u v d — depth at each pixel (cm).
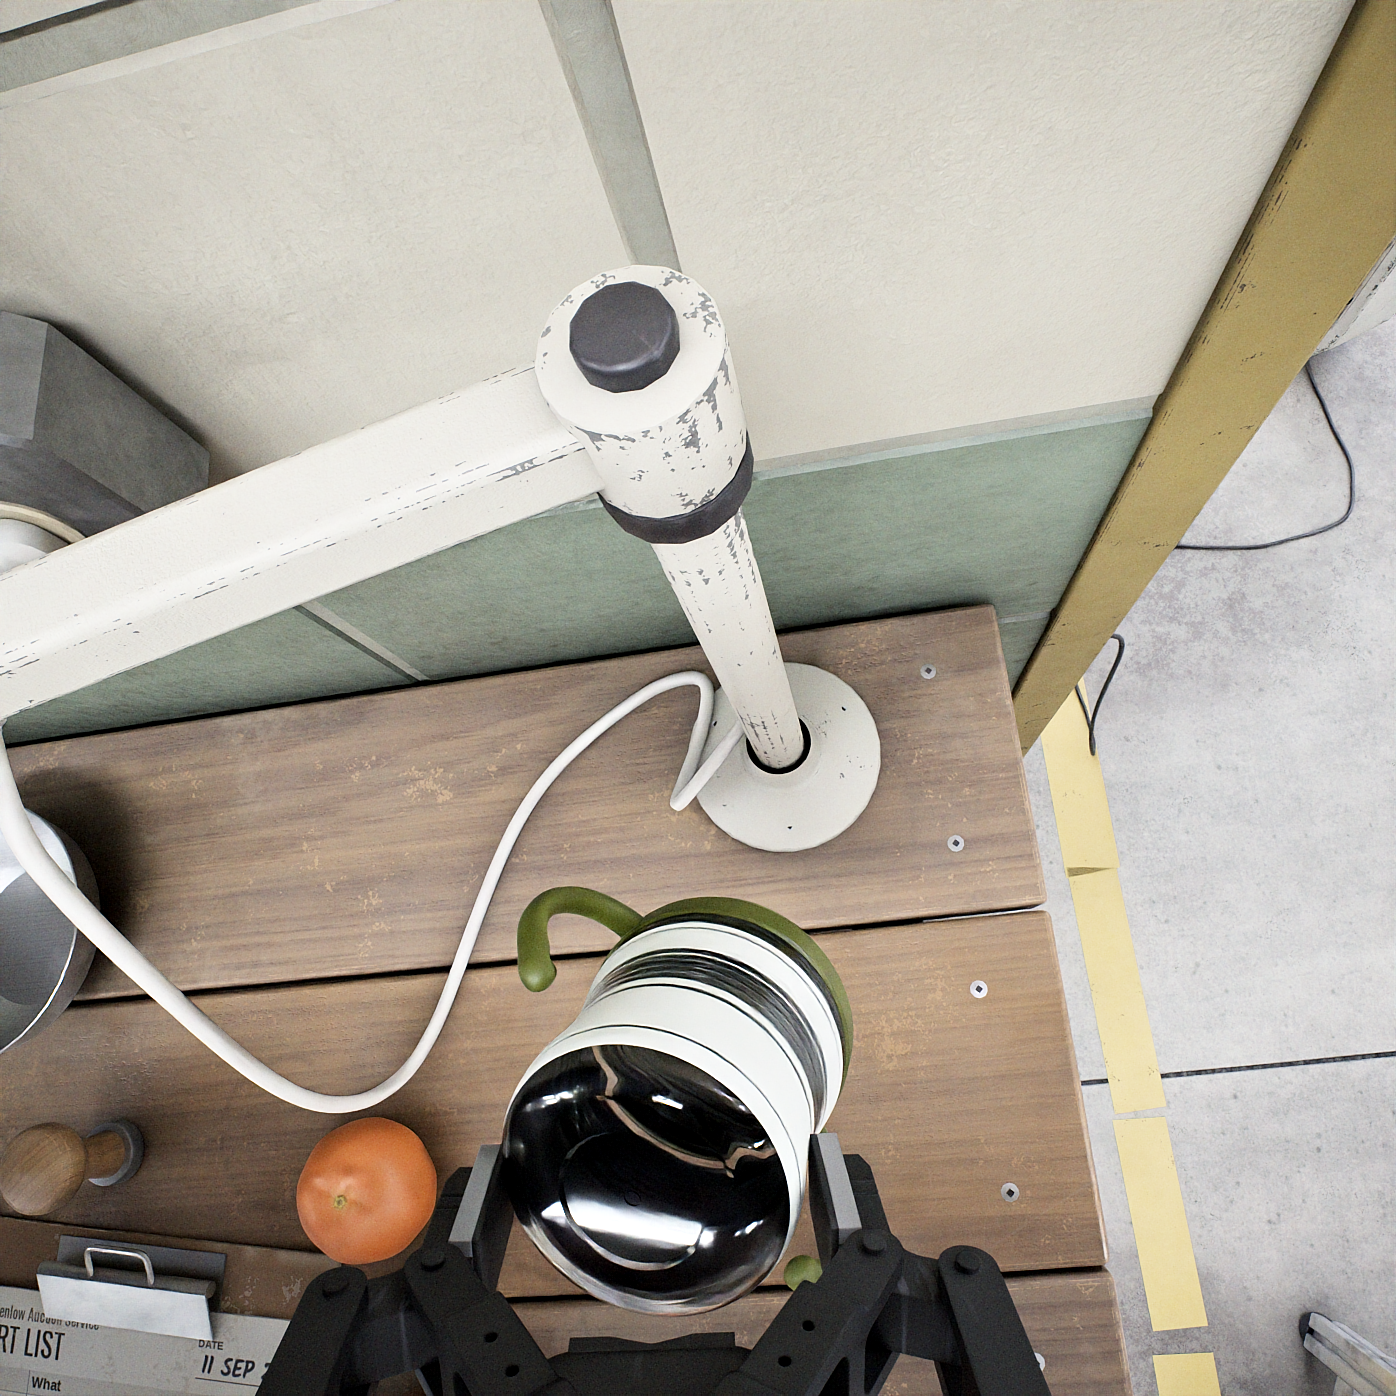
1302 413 137.1
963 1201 42.3
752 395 31.2
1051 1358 40.2
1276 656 129.1
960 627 49.0
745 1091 20.8
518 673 52.5
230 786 53.7
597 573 42.9
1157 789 127.4
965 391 32.1
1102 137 22.4
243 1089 49.1
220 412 29.2
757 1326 42.4
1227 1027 118.8
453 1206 21.4
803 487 37.2
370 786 52.2
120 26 17.8
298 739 53.7
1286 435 136.7
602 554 41.2
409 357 27.6
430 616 45.8
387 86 19.3
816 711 48.1
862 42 19.4
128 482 26.1
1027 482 38.4
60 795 55.5
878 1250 18.9
